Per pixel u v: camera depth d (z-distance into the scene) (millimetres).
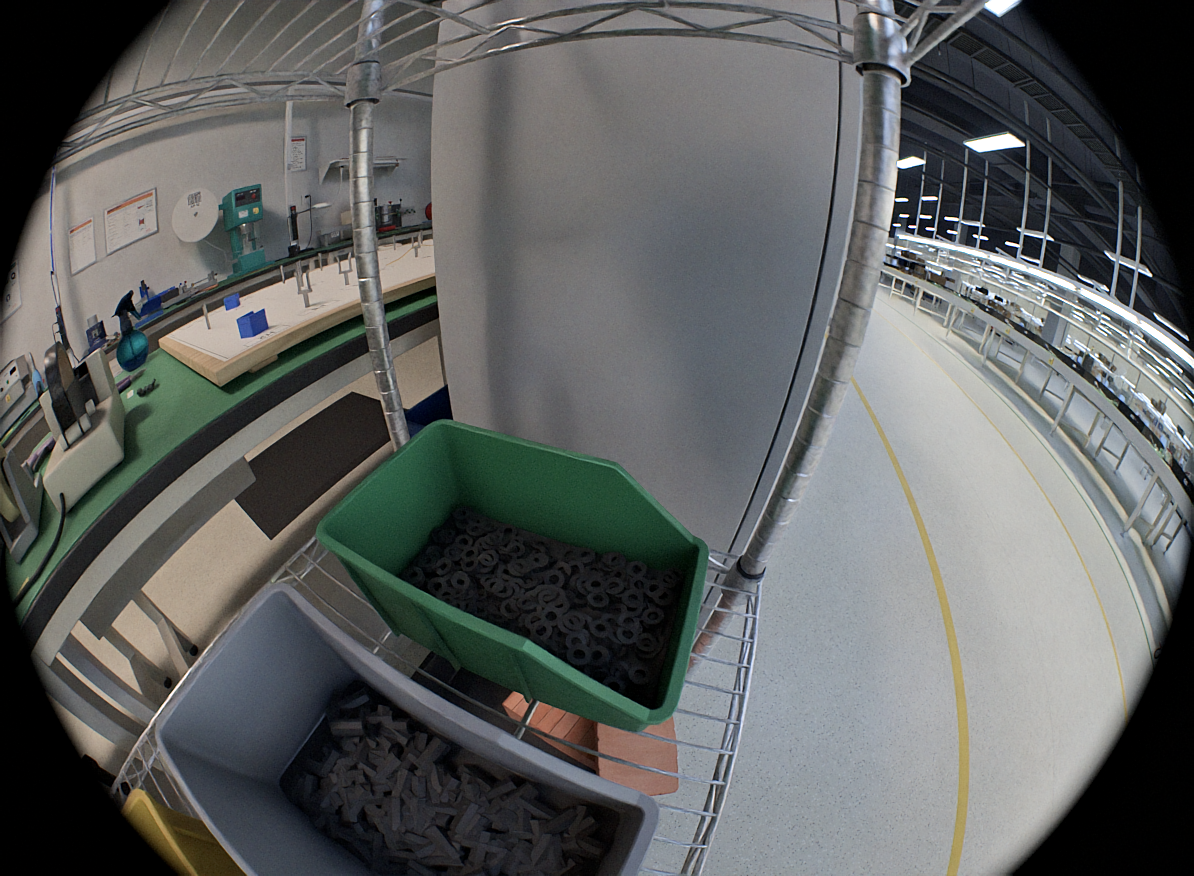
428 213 3018
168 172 838
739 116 234
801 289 298
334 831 97
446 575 272
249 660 126
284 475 1203
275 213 1876
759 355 346
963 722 463
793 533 1144
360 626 614
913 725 526
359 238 281
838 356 202
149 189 753
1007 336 2996
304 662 167
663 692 188
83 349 642
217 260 1555
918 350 3435
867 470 1442
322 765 136
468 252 396
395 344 493
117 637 262
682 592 284
